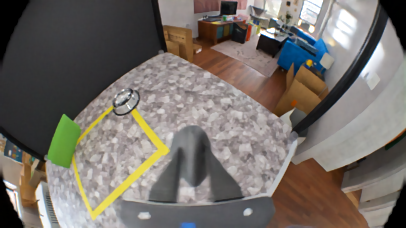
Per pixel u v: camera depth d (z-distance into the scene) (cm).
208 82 75.8
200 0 199.5
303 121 46.1
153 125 59.4
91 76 60.4
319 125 84.4
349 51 50.5
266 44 217.6
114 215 33.2
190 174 14.1
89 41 44.1
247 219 6.7
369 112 22.7
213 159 13.9
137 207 7.0
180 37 167.8
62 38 25.2
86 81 58.6
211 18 217.5
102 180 41.8
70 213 24.3
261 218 6.6
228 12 235.9
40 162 33.3
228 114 62.7
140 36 73.7
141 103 67.3
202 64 203.3
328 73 106.6
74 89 52.2
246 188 43.2
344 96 54.4
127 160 48.9
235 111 63.8
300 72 118.4
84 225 24.0
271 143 53.6
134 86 75.9
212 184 10.7
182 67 85.3
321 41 160.4
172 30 166.2
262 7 321.2
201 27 235.3
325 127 71.3
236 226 6.2
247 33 249.3
